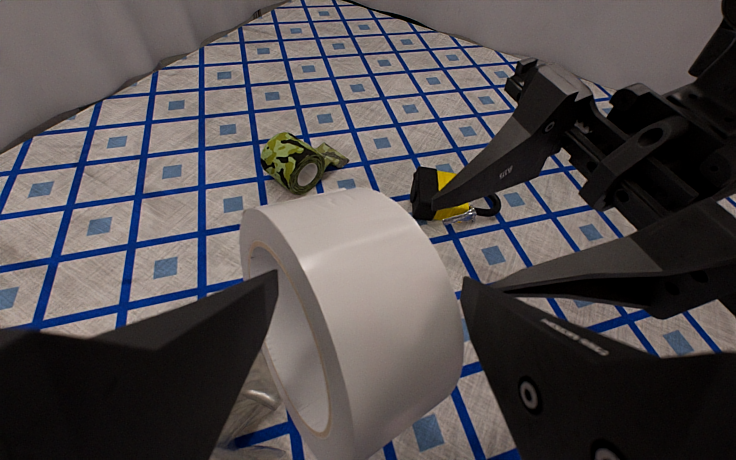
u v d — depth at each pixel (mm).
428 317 104
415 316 102
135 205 360
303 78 526
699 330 327
